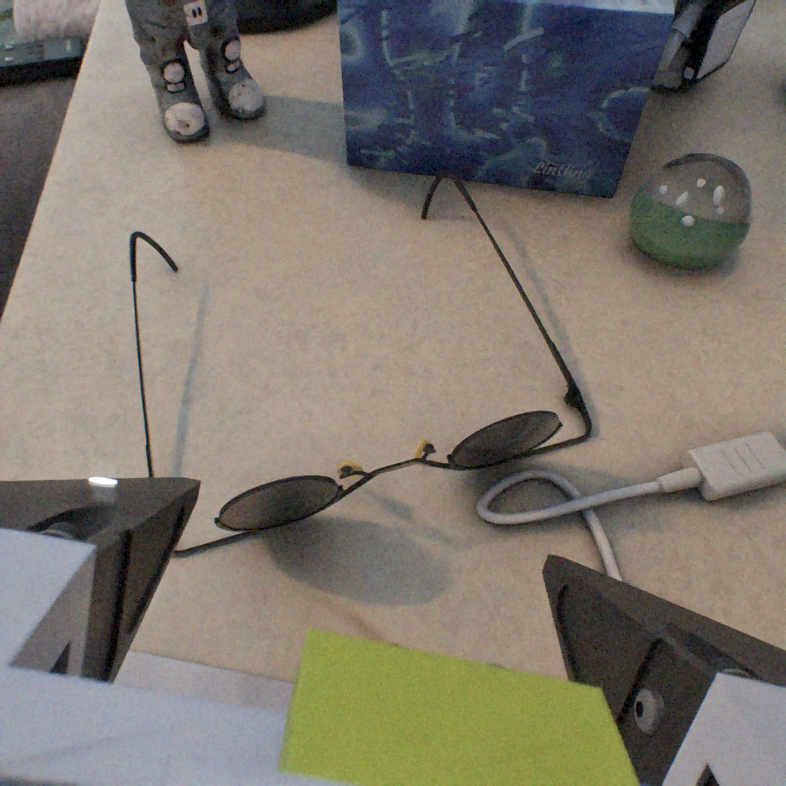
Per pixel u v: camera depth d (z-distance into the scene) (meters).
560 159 0.282
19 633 0.067
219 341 0.245
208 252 0.273
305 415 0.225
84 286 0.262
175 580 0.192
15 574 0.074
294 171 0.305
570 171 0.285
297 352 0.241
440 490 0.208
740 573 0.192
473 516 0.202
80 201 0.293
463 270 0.266
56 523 0.090
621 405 0.226
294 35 0.379
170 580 0.192
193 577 0.192
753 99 0.335
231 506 0.173
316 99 0.340
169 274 0.266
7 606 0.070
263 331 0.248
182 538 0.199
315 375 0.235
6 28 1.082
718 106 0.332
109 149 0.315
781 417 0.223
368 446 0.217
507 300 0.256
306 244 0.276
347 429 0.221
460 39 0.252
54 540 0.081
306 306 0.255
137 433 0.221
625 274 0.264
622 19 0.236
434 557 0.195
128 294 0.259
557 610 0.142
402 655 0.060
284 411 0.226
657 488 0.202
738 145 0.313
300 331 0.247
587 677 0.124
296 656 0.179
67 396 0.231
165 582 0.191
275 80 0.351
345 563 0.194
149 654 0.180
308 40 0.375
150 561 0.114
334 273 0.266
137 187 0.299
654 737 0.099
